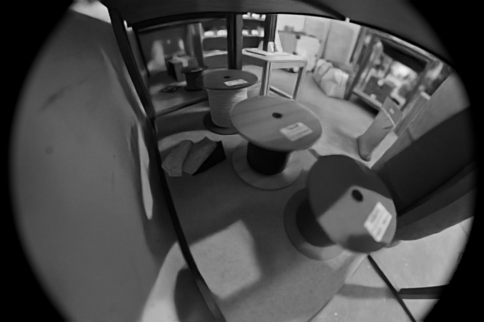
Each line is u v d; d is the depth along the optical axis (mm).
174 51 1525
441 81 1886
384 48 1076
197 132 700
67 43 128
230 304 284
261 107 447
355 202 262
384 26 160
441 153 200
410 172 313
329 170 316
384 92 1100
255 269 345
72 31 135
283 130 372
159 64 1545
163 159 585
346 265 332
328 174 309
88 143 205
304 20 1940
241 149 616
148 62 1441
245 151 609
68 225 104
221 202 473
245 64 2232
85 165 180
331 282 307
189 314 252
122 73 561
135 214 306
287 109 446
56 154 115
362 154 835
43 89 88
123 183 310
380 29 191
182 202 466
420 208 241
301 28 2068
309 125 394
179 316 214
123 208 263
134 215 299
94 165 209
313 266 343
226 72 639
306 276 326
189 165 528
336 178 302
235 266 350
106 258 144
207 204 466
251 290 309
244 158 584
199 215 441
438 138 207
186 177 531
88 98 226
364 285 394
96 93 269
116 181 278
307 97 1415
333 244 319
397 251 456
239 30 636
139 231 286
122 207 261
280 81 1691
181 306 250
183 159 522
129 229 249
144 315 137
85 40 200
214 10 404
